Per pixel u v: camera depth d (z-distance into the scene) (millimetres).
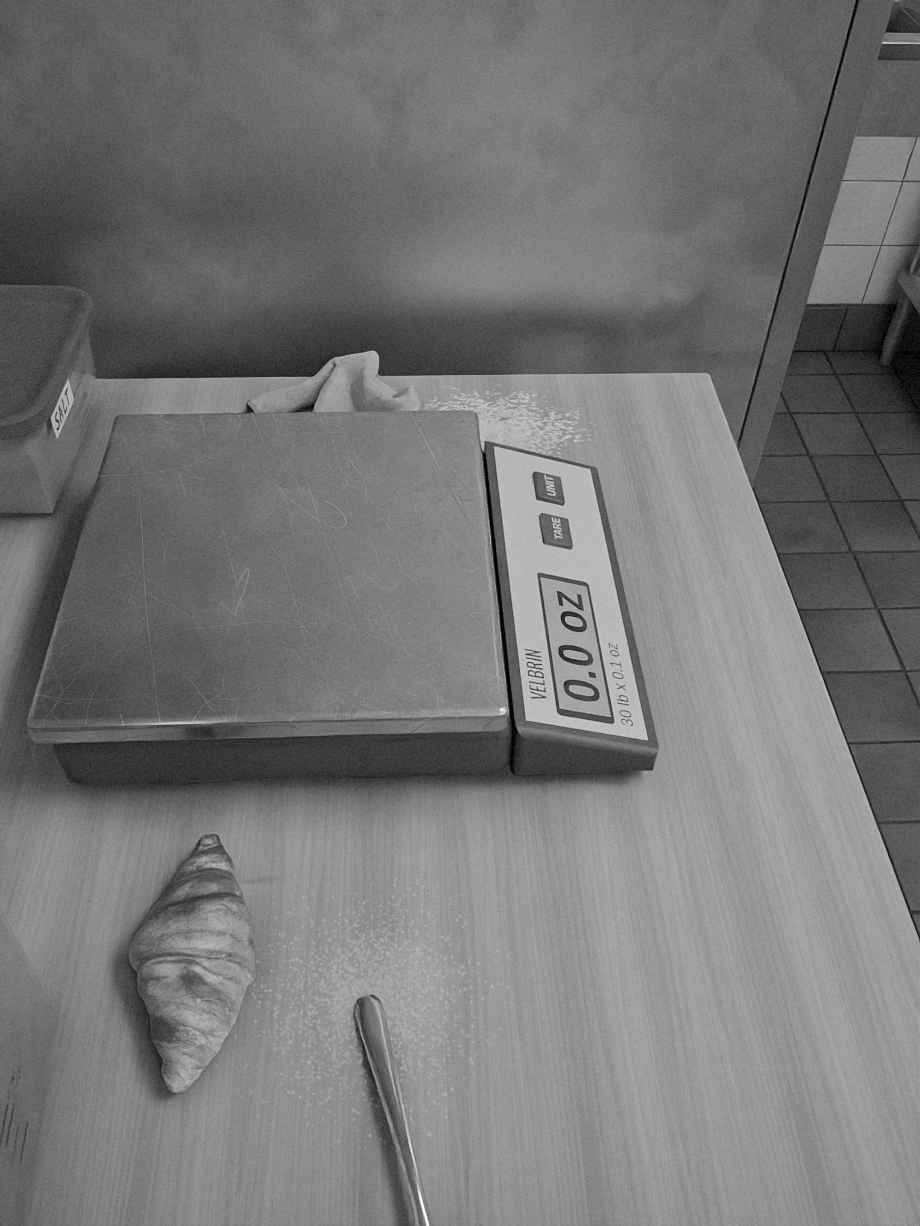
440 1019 551
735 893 605
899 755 1794
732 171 894
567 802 645
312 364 1012
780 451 2366
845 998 564
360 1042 542
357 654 615
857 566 2119
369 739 609
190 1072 514
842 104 857
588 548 748
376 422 769
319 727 587
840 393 2528
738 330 1009
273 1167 500
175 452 739
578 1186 497
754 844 628
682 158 883
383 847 620
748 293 980
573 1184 498
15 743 665
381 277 949
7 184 868
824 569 2105
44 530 801
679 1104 524
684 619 753
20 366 776
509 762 664
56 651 611
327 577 658
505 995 561
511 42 809
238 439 751
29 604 747
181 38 794
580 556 739
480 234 924
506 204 905
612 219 920
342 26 795
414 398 865
